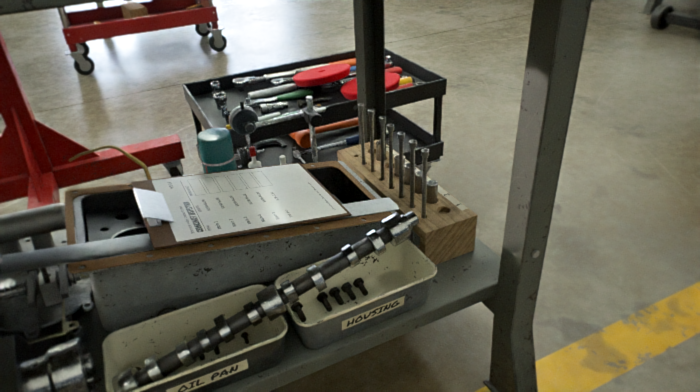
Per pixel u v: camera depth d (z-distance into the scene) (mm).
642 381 1016
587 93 2208
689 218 1444
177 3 3130
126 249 756
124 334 776
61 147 1518
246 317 751
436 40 2952
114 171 1590
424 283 843
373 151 1080
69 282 858
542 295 1224
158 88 2527
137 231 957
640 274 1267
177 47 3094
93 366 729
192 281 823
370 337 831
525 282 866
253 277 873
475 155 1806
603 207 1508
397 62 1652
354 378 1054
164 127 2137
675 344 1086
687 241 1362
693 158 1714
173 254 763
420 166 1583
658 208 1491
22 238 917
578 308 1184
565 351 1084
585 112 2052
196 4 3120
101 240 767
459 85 2360
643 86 2239
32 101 2460
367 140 1236
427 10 3533
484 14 3369
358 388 1034
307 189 966
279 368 784
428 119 2073
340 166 1084
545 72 679
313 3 3883
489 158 1783
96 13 2972
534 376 964
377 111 1253
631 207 1501
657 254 1325
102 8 2973
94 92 2522
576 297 1213
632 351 1076
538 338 1117
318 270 775
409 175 1041
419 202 996
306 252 897
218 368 730
